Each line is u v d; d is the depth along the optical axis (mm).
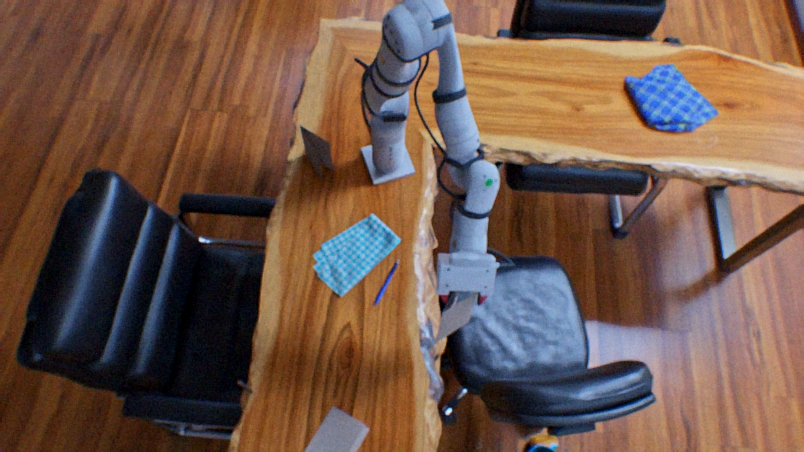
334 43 1852
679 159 1669
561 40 1870
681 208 2468
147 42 2853
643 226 2427
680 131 1703
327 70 1801
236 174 2517
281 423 1330
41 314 1231
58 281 1265
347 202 1592
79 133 2604
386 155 1533
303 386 1368
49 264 1296
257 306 1710
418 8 917
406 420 1336
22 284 2277
